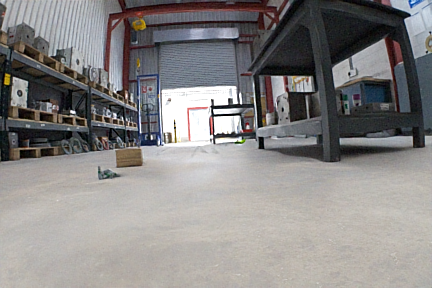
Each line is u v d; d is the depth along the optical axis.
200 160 1.430
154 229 0.329
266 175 0.749
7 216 0.314
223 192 0.558
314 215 0.337
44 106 2.663
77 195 0.541
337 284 0.155
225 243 0.274
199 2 8.082
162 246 0.270
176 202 0.486
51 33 3.436
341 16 1.093
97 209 0.426
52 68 2.800
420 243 0.172
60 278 0.169
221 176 0.796
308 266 0.196
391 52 2.384
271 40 1.488
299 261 0.209
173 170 1.022
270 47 1.571
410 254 0.161
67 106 3.910
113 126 5.309
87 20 4.906
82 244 0.257
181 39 7.952
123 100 6.099
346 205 0.357
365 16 0.949
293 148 1.907
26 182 0.692
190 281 0.190
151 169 1.089
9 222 0.287
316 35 0.909
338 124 0.899
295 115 1.547
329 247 0.226
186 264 0.224
